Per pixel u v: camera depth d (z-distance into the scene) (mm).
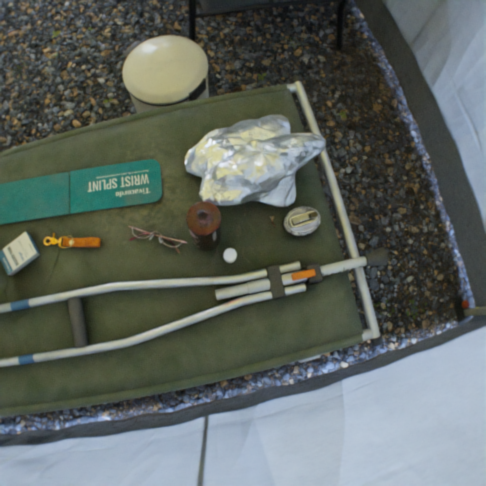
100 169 870
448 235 1297
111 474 658
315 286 824
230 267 832
